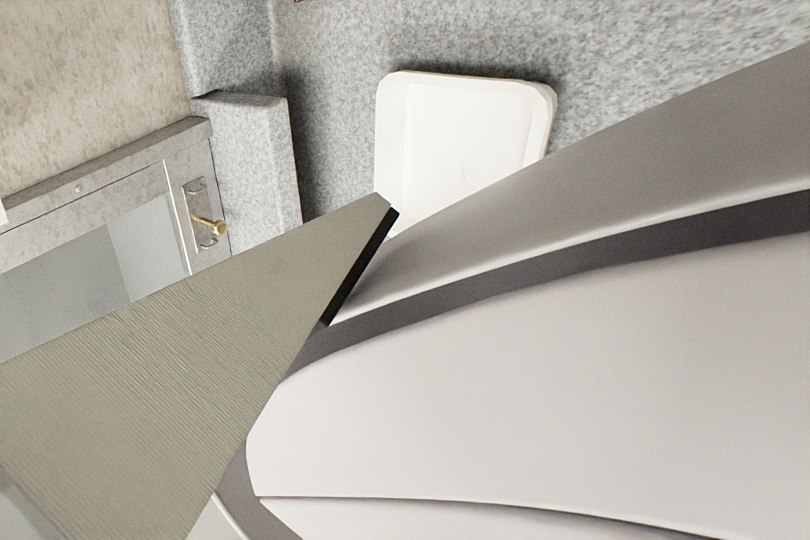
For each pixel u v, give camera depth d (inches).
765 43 13.50
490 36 16.44
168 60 22.23
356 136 21.69
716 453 2.29
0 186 20.61
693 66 14.08
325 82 21.84
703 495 2.40
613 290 2.18
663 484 2.45
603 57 14.89
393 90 18.55
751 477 2.28
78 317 96.59
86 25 20.34
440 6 17.17
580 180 2.63
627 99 14.90
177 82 22.70
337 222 3.22
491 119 17.20
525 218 2.53
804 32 13.25
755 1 13.39
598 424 2.46
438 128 18.65
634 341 2.23
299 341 2.50
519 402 2.63
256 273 2.66
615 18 14.53
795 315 1.99
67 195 20.46
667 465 2.40
